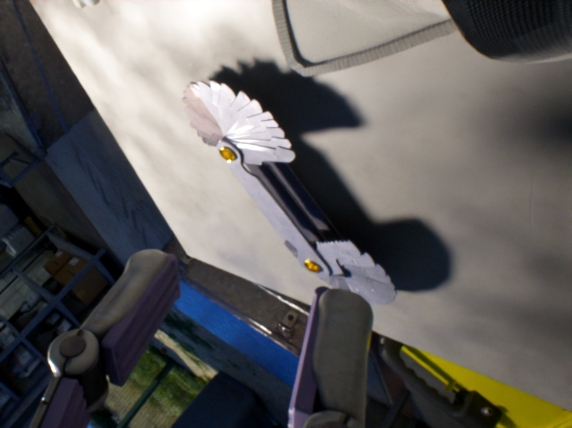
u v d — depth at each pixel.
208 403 4.040
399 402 2.060
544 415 0.944
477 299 0.152
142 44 0.180
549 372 0.153
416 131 0.124
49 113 2.068
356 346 0.101
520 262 0.130
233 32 0.144
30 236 5.172
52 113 2.082
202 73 0.167
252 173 0.172
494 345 0.162
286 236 0.173
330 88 0.133
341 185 0.158
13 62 1.793
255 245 0.230
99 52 0.205
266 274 0.244
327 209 0.172
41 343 4.148
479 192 0.124
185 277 2.020
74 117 2.205
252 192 0.168
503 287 0.141
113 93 0.222
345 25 0.106
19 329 4.432
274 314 1.832
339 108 0.136
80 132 2.603
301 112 0.148
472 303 0.155
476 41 0.052
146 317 0.122
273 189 0.170
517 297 0.140
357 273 0.164
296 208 0.168
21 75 1.851
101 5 0.180
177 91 0.185
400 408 2.049
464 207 0.130
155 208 2.626
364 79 0.124
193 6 0.148
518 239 0.126
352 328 0.105
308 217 0.168
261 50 0.141
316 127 0.148
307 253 0.172
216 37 0.150
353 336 0.103
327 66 0.115
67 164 3.148
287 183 0.173
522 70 0.097
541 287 0.131
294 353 1.707
